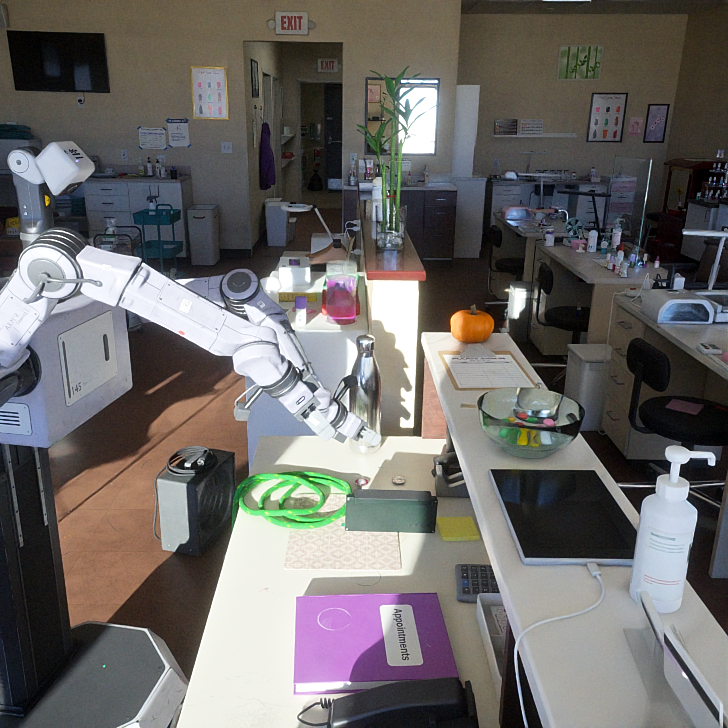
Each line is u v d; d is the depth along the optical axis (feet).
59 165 4.412
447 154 26.013
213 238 25.421
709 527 9.706
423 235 25.225
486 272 25.162
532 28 30.462
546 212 19.042
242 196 26.421
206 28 24.653
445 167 26.156
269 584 4.342
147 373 15.085
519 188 30.675
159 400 13.687
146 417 12.924
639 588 2.684
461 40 30.576
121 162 26.015
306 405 4.063
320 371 7.721
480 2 26.962
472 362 5.281
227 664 3.720
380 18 24.596
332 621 3.927
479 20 30.344
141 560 8.831
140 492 10.391
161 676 5.925
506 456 3.858
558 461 3.812
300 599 4.099
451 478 5.445
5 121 25.558
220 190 26.348
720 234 9.923
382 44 24.849
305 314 7.701
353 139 25.821
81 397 4.850
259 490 5.412
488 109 31.451
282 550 4.677
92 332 4.922
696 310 10.225
